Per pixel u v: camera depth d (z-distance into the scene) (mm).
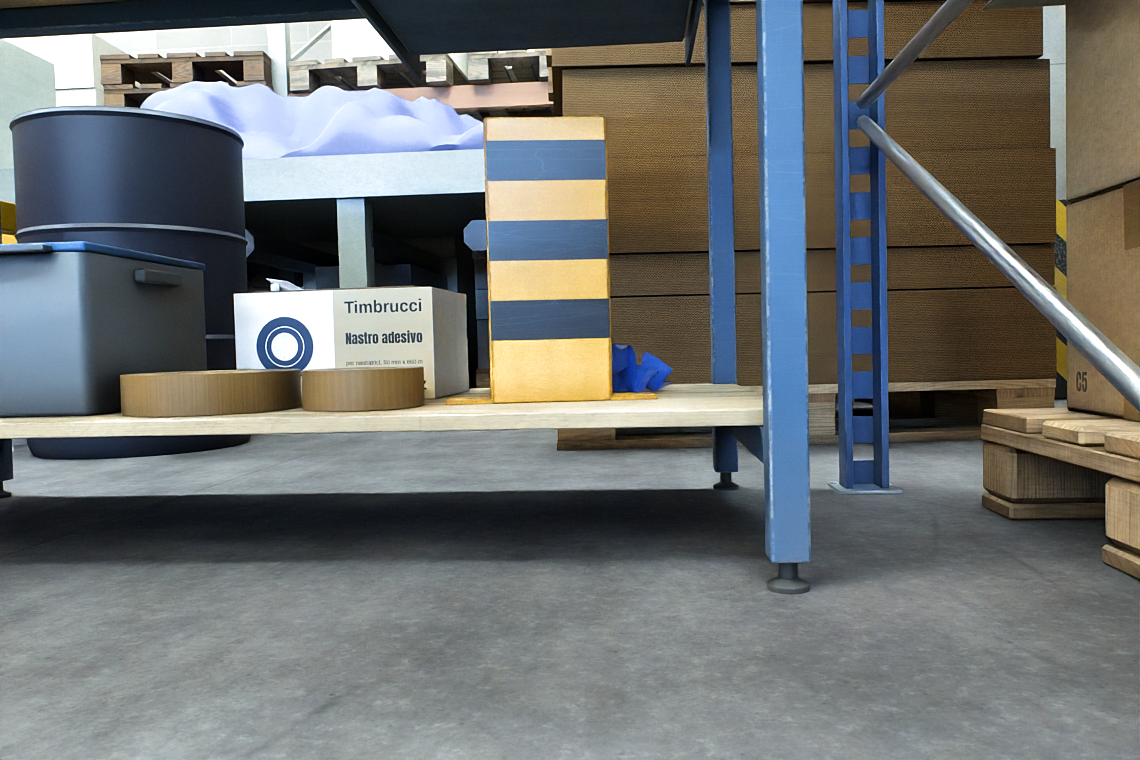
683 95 2062
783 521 859
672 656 698
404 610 839
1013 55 2050
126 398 1029
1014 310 2079
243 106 3524
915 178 1119
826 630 751
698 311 2073
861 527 1156
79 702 635
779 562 862
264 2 1498
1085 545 1028
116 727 591
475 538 1147
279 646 745
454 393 1344
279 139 3341
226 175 2330
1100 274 1101
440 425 943
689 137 2065
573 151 1094
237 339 1274
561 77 2130
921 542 1063
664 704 606
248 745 559
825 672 657
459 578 950
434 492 1522
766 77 844
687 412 922
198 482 1711
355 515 1328
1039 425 1126
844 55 1400
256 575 985
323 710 610
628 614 809
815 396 2078
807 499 857
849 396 1419
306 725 586
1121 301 1056
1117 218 1061
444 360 1291
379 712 604
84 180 2109
